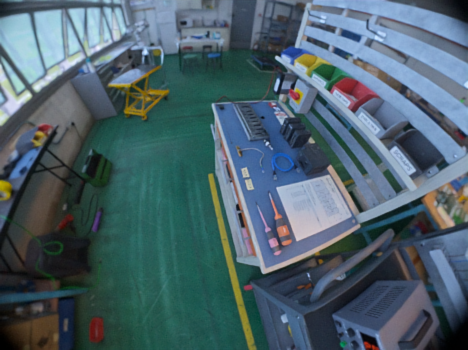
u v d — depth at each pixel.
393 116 0.297
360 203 1.264
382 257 0.349
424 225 0.952
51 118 1.118
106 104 1.866
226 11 3.883
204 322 0.764
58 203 1.134
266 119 0.796
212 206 1.320
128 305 0.761
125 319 0.695
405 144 0.277
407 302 0.159
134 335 0.638
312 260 0.919
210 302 0.855
